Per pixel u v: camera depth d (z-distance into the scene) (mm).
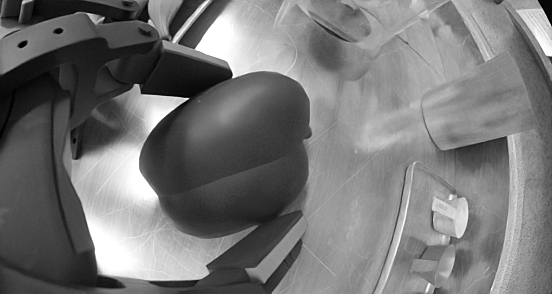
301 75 153
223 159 64
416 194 162
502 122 79
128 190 115
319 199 141
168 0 107
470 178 158
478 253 110
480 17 118
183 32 118
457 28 174
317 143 147
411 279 150
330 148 148
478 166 147
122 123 119
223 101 62
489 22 99
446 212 128
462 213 143
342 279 136
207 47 140
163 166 62
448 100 141
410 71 193
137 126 121
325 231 139
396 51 193
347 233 142
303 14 167
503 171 103
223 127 61
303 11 168
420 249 156
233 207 67
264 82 66
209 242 122
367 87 167
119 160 116
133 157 118
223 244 123
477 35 144
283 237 54
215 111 60
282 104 65
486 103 91
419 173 165
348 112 157
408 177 154
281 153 70
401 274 147
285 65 151
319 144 147
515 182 90
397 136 167
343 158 150
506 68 54
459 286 115
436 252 136
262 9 157
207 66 65
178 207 66
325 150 147
